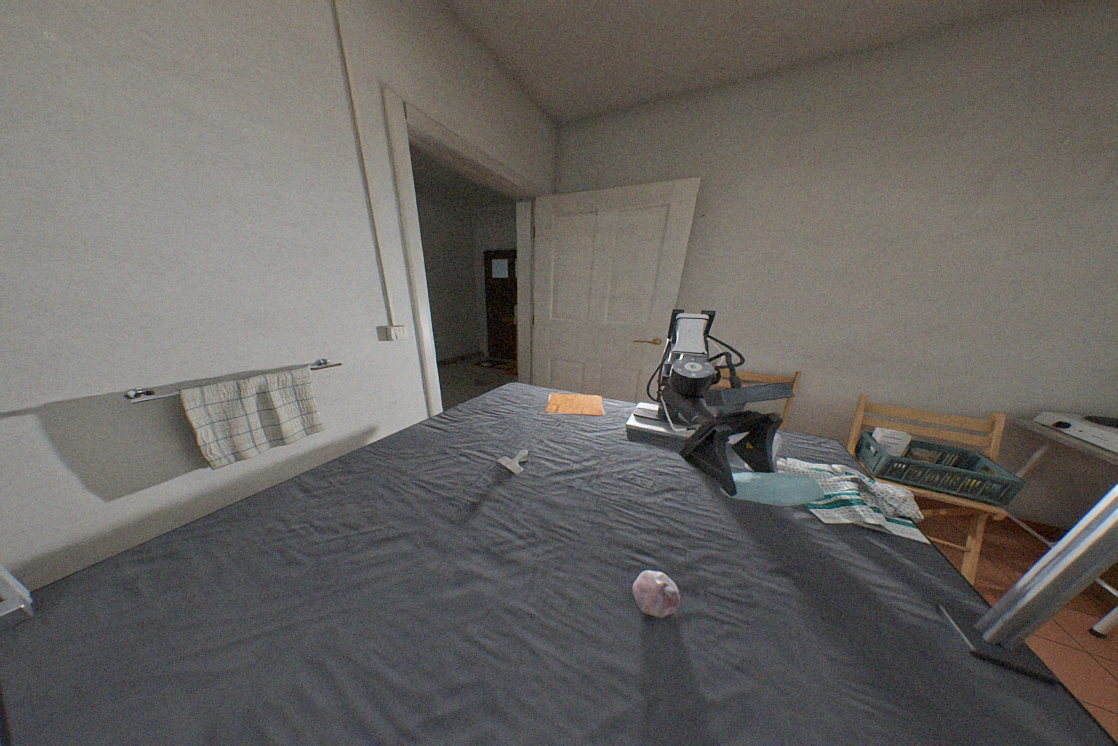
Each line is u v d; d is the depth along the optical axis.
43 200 0.485
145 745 0.249
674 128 1.470
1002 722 0.275
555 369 1.997
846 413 1.537
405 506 0.530
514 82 1.344
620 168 1.633
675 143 1.488
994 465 1.084
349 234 0.889
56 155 0.487
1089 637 0.943
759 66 1.230
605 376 1.857
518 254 1.875
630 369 1.778
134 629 0.332
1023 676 0.310
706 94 1.376
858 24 1.032
